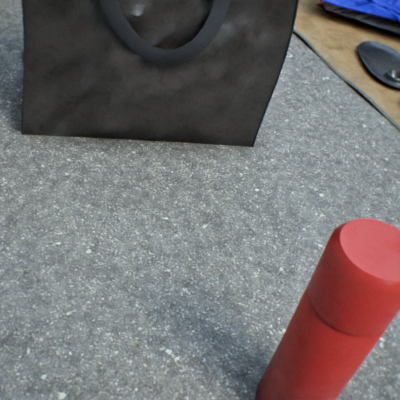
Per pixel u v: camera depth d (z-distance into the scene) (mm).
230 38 800
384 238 438
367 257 419
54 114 874
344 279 418
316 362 483
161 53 797
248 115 918
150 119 893
